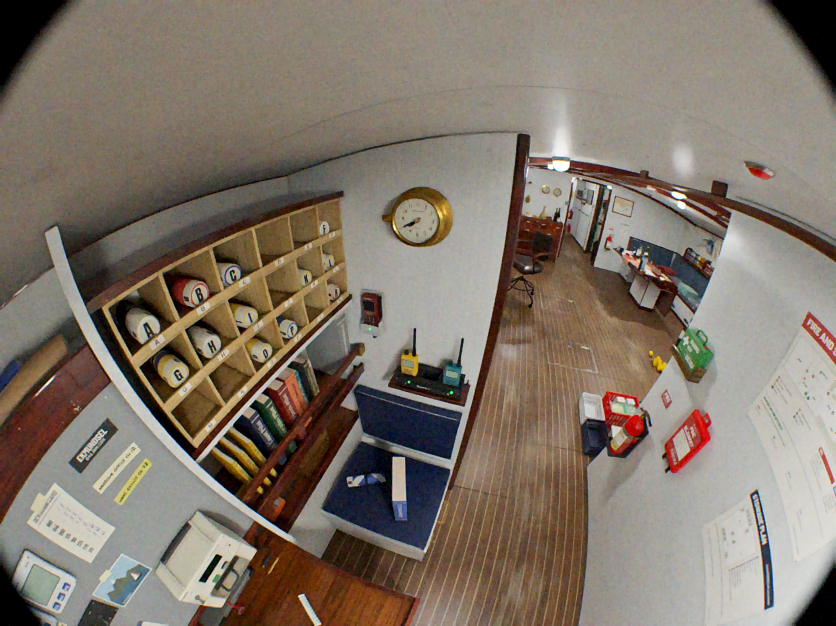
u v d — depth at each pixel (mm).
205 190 469
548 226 4973
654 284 3478
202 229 426
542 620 796
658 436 951
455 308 851
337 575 601
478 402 1040
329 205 760
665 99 126
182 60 55
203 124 149
